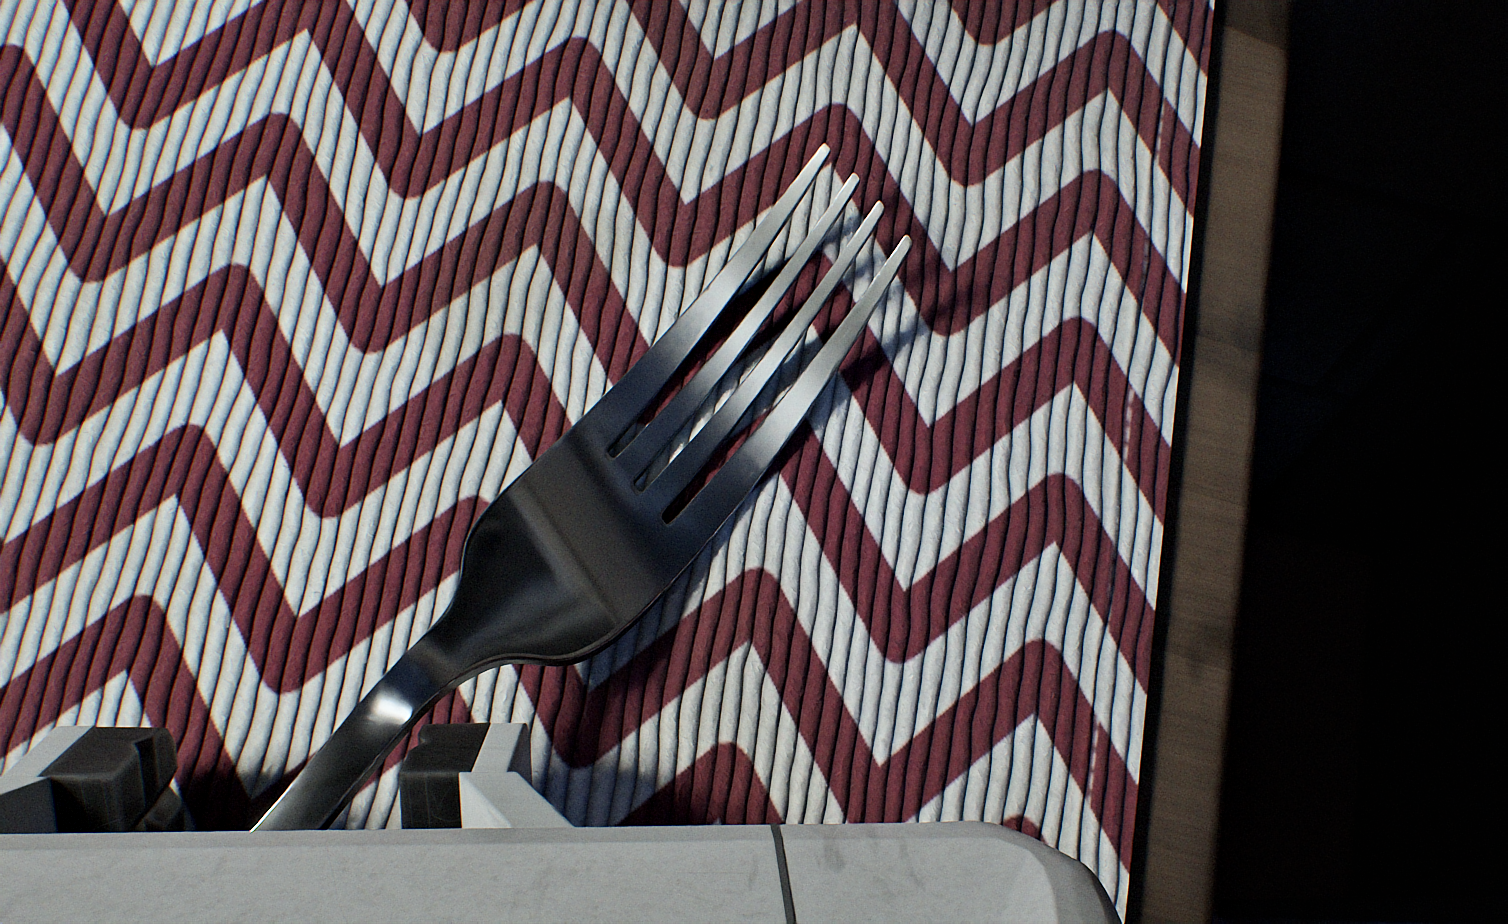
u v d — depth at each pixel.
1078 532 0.214
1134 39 0.236
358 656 0.202
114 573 0.202
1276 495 1.074
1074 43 0.235
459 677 0.184
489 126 0.223
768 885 0.129
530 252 0.219
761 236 0.216
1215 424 0.223
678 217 0.222
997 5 0.235
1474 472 0.961
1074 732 0.207
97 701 0.198
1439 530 1.007
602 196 0.222
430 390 0.212
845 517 0.212
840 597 0.209
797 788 0.202
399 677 0.181
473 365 0.214
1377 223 0.775
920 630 0.209
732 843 0.136
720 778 0.201
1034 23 0.235
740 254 0.216
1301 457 1.042
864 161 0.227
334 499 0.207
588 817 0.199
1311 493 1.047
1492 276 0.767
